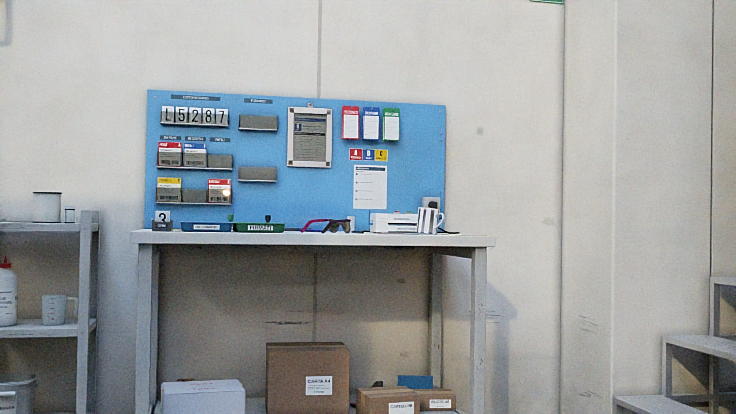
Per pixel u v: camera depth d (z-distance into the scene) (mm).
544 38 3520
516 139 3482
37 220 2794
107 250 3077
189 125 3131
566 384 3447
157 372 3115
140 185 3108
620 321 3092
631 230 3108
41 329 2723
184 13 3156
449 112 3411
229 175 3165
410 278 3361
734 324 3215
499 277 3456
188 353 3143
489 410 3437
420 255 3373
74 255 3048
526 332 3482
